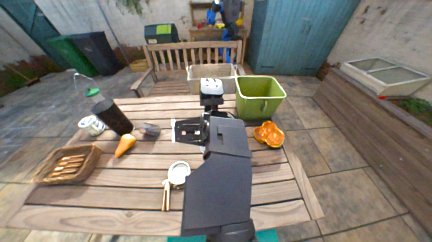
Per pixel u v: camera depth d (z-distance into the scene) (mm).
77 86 2278
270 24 1856
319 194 964
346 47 1881
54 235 705
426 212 719
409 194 817
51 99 1939
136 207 372
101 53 2213
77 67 2334
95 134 570
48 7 1885
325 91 1723
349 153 1244
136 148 540
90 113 1678
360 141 1233
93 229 316
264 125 602
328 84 1663
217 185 95
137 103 779
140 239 745
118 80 2427
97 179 427
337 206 887
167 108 744
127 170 463
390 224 765
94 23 2193
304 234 772
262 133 568
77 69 2371
